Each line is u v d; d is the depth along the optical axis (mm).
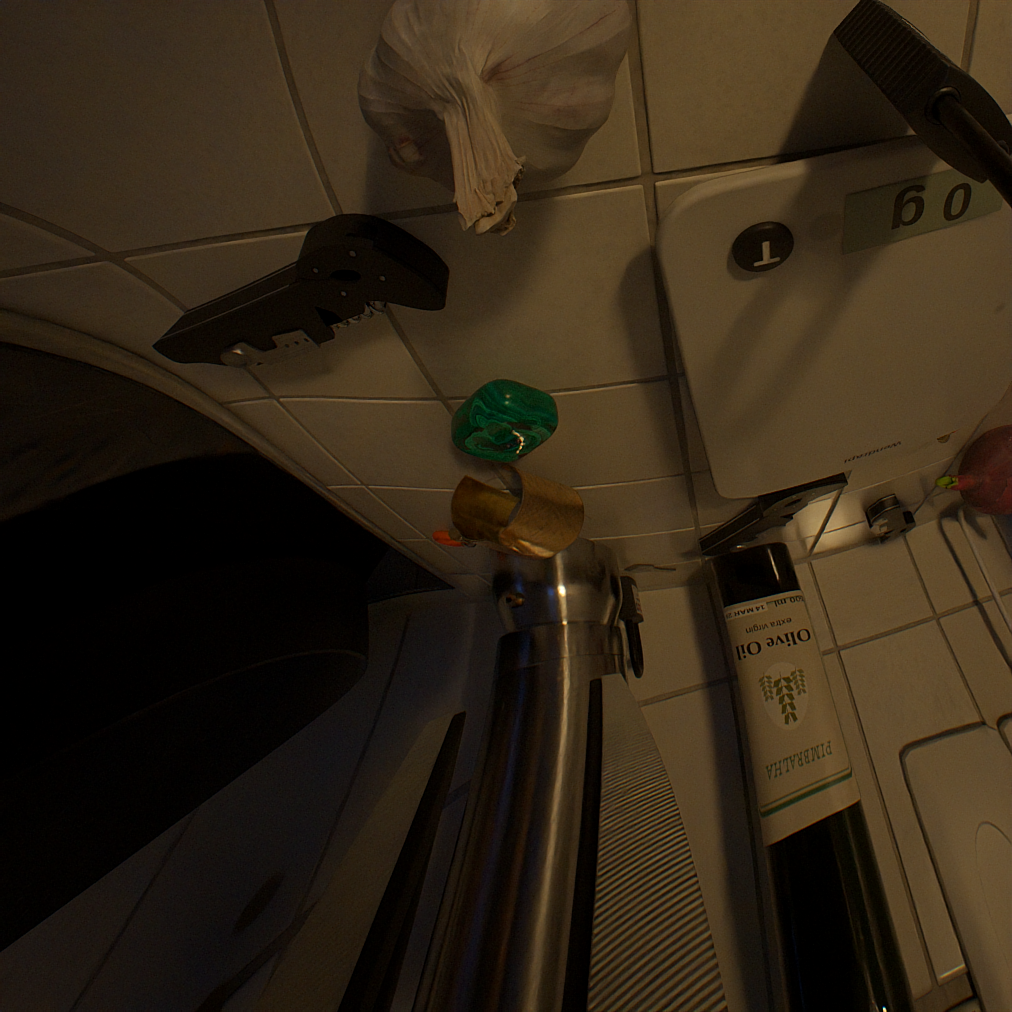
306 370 201
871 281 196
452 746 65
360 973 54
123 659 245
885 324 212
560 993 208
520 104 107
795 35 160
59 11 112
